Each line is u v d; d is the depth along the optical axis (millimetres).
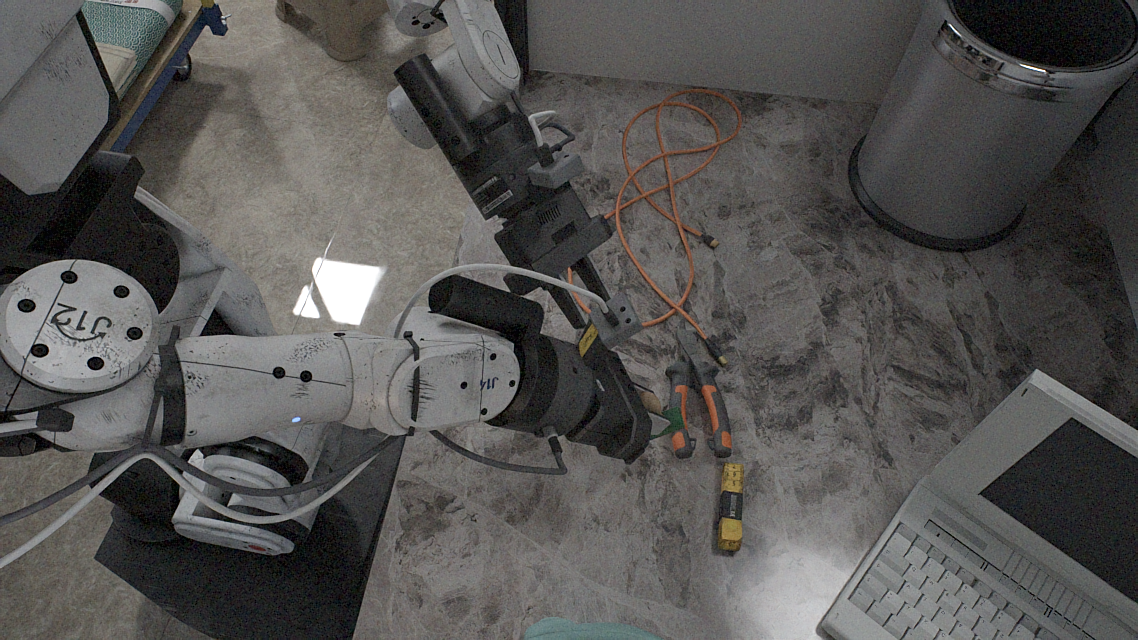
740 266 1037
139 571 1413
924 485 852
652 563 826
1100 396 943
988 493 801
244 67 2382
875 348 973
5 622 1524
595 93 1210
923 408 930
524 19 1143
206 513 1346
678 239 1059
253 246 2020
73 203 701
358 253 2015
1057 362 967
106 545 1437
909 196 1022
